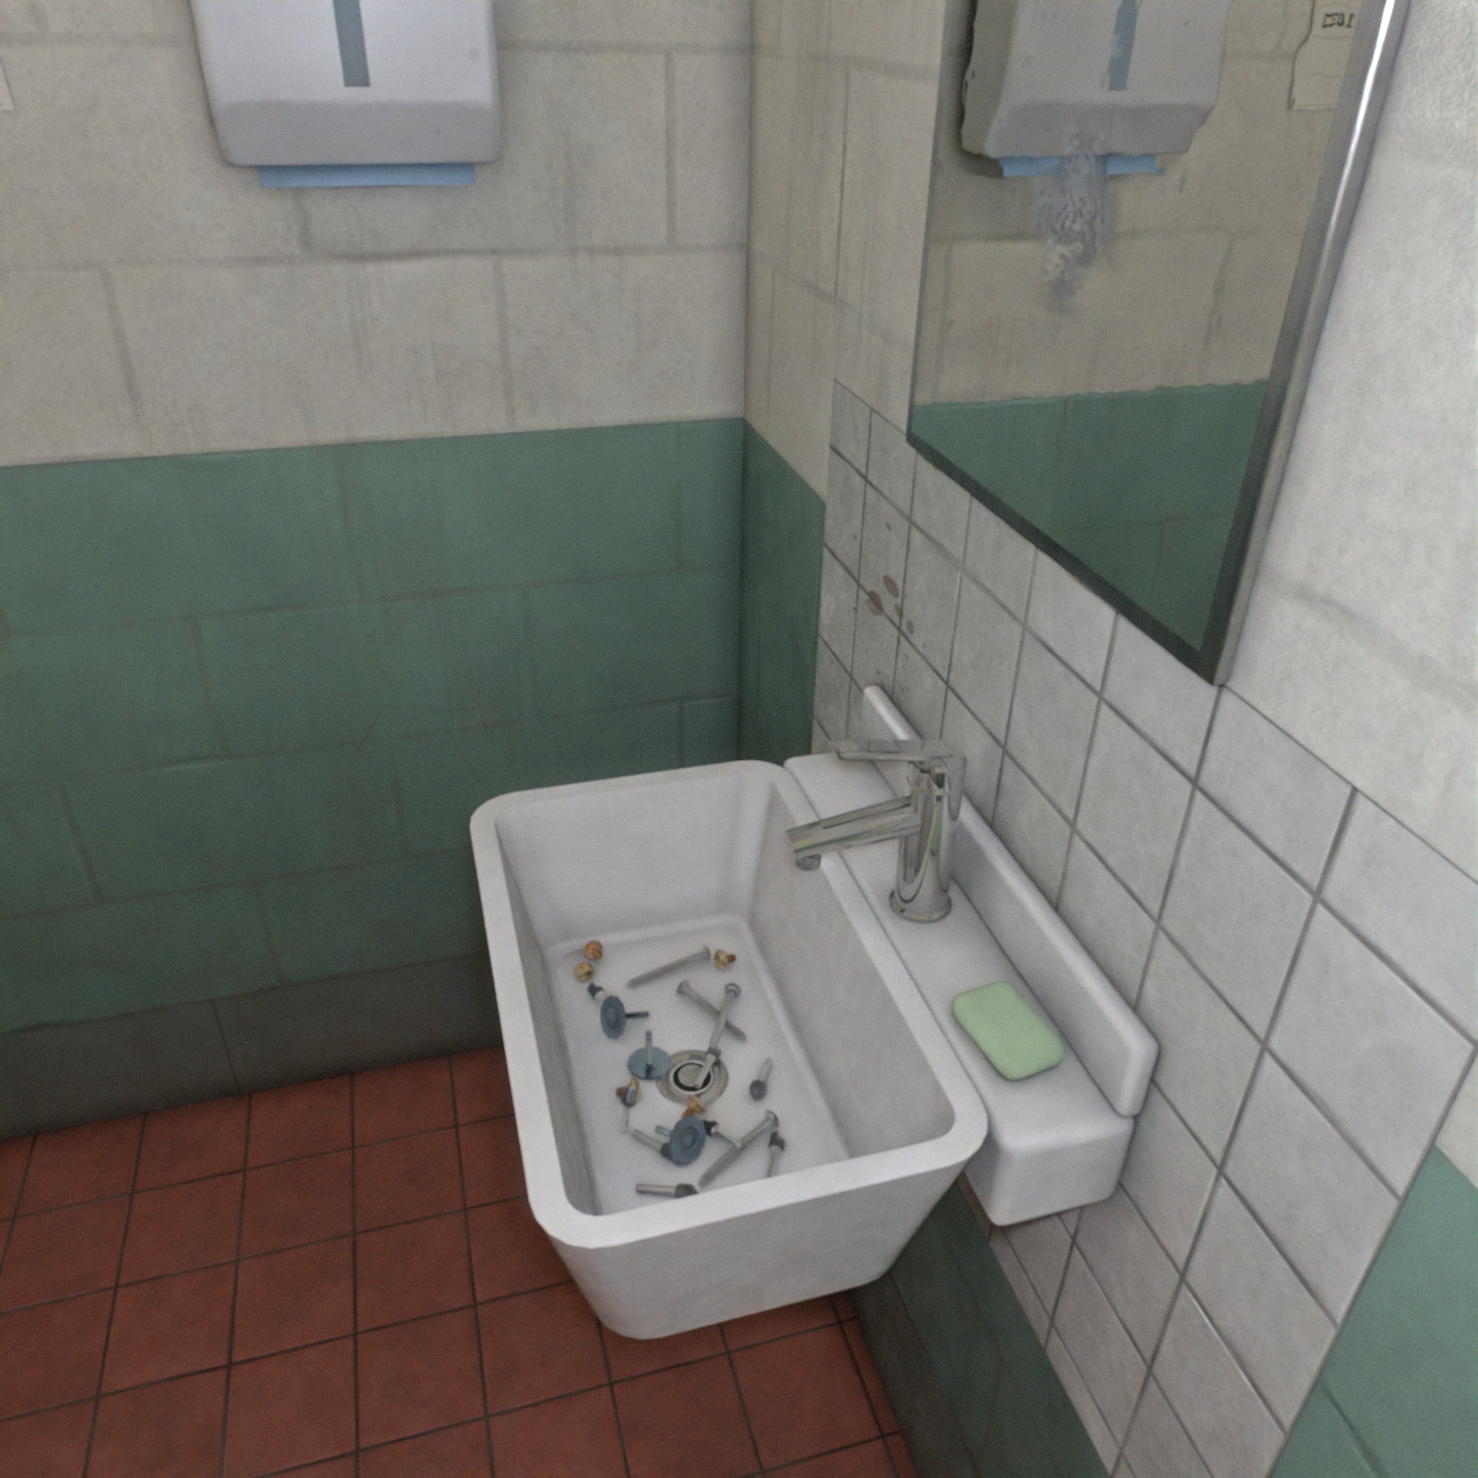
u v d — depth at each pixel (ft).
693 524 5.174
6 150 3.830
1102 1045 2.660
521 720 5.438
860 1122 3.098
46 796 4.991
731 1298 2.714
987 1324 3.710
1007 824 3.113
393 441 4.638
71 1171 5.694
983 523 3.019
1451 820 1.735
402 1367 4.916
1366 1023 1.951
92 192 3.952
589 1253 2.379
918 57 3.032
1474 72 1.541
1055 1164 2.648
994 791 3.161
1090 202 2.313
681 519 5.146
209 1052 5.914
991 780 3.170
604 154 4.324
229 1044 5.923
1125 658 2.484
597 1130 3.211
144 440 4.388
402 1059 6.292
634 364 4.747
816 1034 3.379
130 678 4.831
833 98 3.602
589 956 3.765
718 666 5.584
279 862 5.469
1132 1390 2.870
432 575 4.963
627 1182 3.072
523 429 4.757
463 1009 6.232
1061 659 2.736
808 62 3.759
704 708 5.684
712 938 3.876
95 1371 4.876
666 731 5.691
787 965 3.598
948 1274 3.984
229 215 4.095
